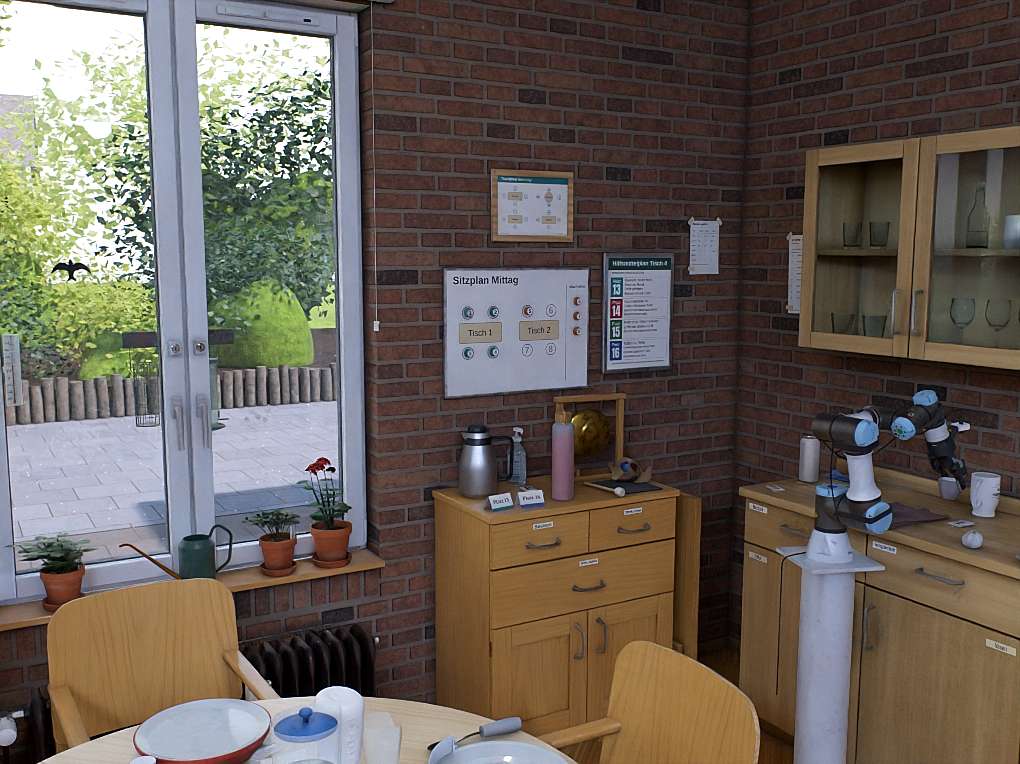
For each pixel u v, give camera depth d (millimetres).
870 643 2967
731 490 4144
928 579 2775
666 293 3826
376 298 3236
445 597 3398
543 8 3423
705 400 4009
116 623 2380
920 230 2944
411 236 3274
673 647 3582
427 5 3207
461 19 3277
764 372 3946
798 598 3211
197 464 3092
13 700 2820
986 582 2619
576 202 3589
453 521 3304
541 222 3511
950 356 2884
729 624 4228
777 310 3862
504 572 3116
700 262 3907
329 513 3273
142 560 3043
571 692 3307
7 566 2851
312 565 3253
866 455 2627
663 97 3726
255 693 2263
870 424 2602
